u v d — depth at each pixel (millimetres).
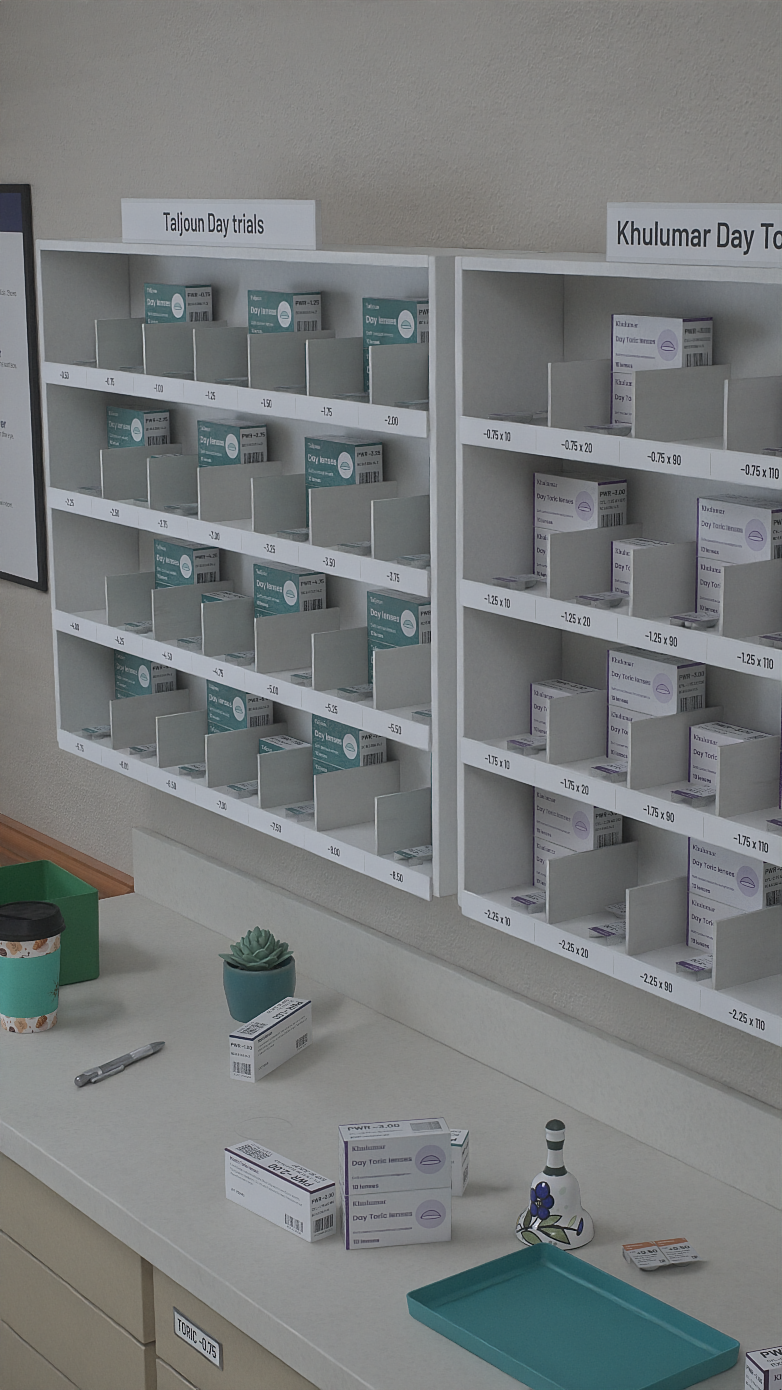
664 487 2172
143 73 2870
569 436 2076
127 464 2853
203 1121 2385
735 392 1931
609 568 2190
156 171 2876
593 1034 2364
